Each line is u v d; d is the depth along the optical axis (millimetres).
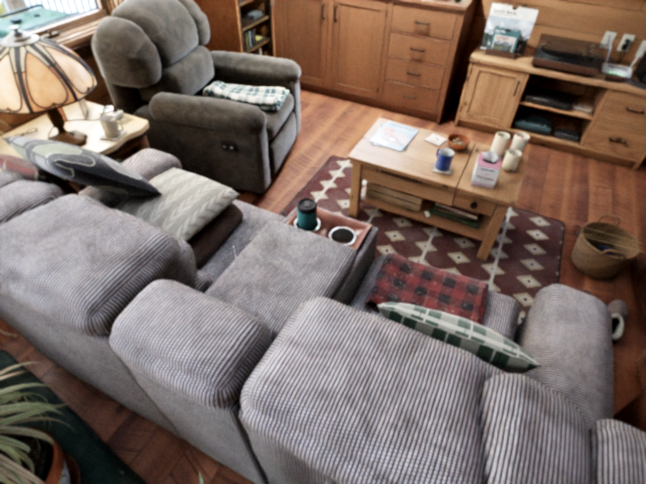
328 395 841
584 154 3230
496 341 1066
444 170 2241
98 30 2278
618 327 2073
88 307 1021
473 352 1072
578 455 783
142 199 1685
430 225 2624
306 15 3481
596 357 1253
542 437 789
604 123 3007
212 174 2711
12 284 1095
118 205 1701
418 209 2502
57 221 1188
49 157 1359
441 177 2221
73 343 1240
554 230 2611
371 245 1720
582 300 1414
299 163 3101
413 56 3289
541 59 2951
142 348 967
